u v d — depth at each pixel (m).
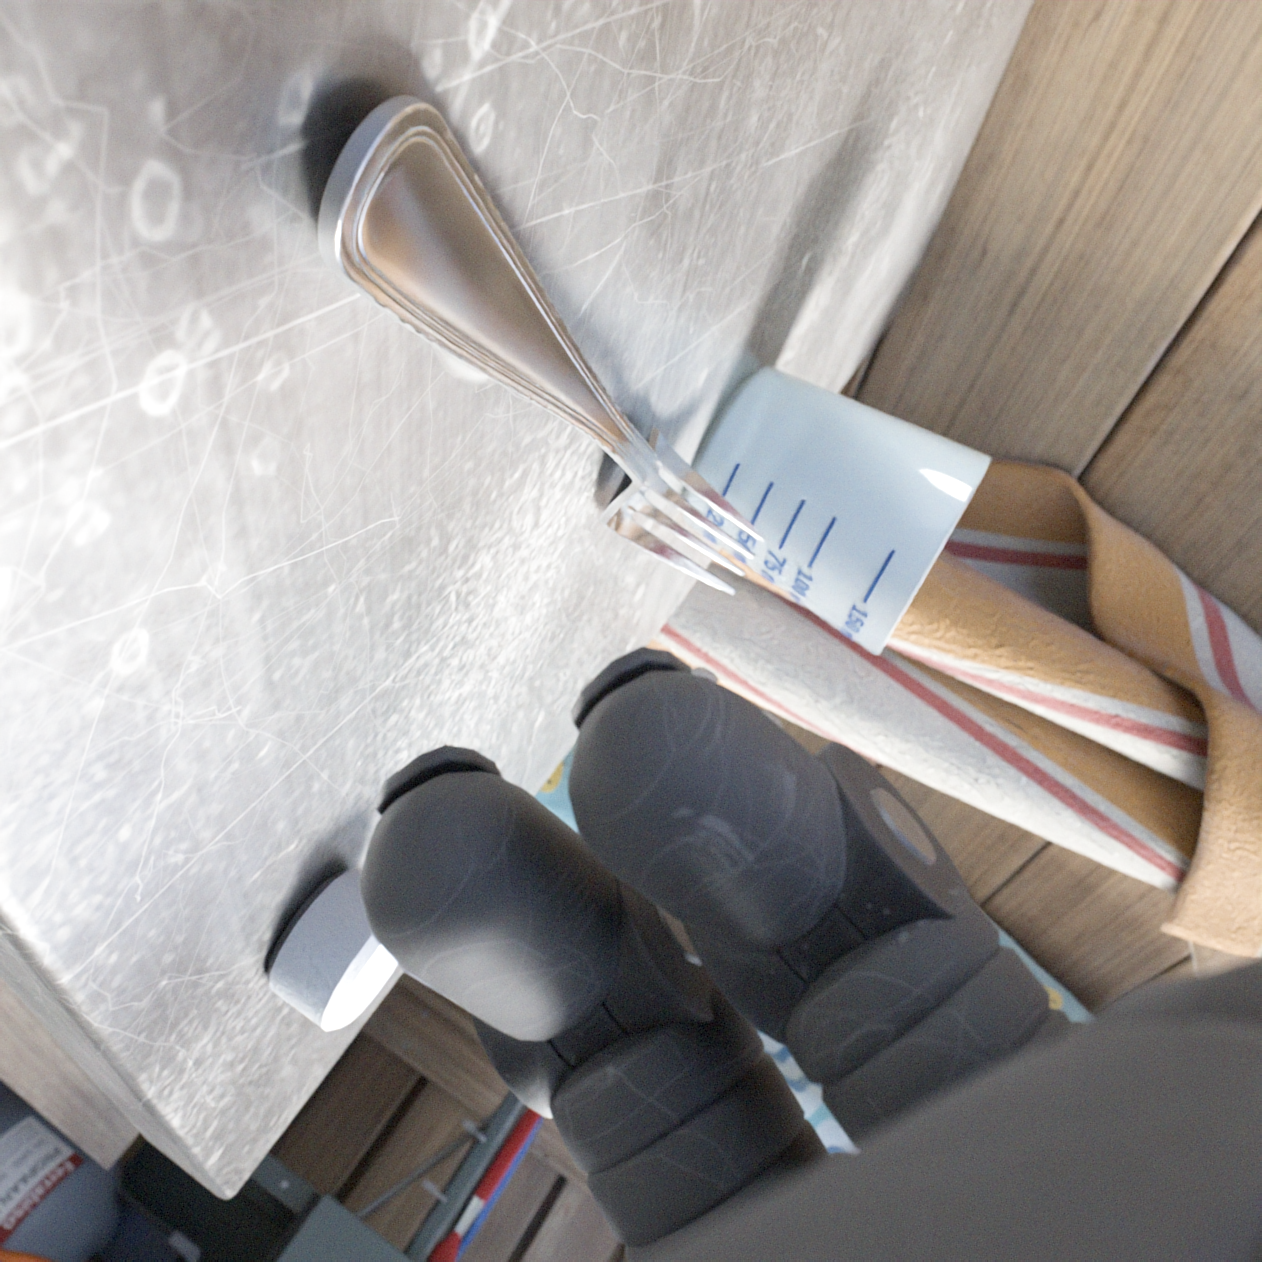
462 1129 1.807
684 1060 0.100
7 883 0.120
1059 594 0.608
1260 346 0.479
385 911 0.095
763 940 0.091
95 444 0.098
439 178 0.116
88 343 0.091
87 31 0.076
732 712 0.088
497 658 0.240
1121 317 0.504
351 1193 1.741
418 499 0.163
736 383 0.311
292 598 0.144
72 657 0.110
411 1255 1.261
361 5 0.099
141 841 0.142
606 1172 0.101
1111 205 0.475
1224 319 0.480
